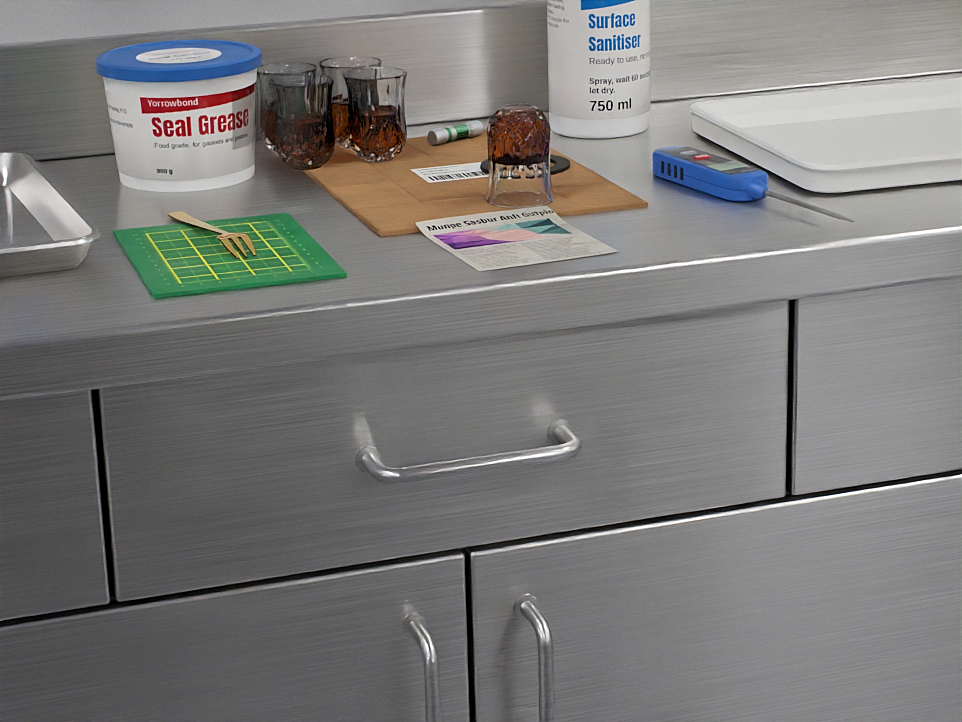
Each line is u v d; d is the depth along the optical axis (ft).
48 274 4.943
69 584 4.739
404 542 4.970
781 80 6.702
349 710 5.052
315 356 4.693
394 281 4.810
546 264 4.908
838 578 5.383
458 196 5.491
